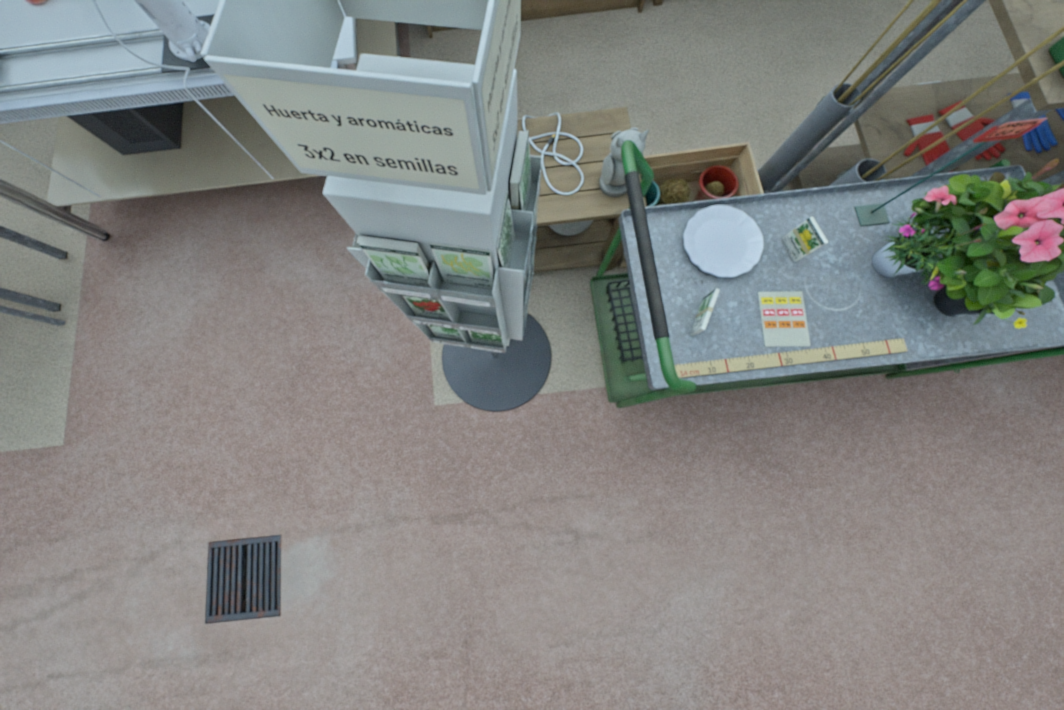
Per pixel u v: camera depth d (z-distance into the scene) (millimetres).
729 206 1134
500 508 1641
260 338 1823
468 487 1662
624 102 1997
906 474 1611
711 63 2023
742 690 1487
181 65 1139
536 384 1721
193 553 1650
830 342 1070
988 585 1523
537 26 2107
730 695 1483
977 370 1680
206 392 1782
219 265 1902
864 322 1077
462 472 1675
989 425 1636
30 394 1810
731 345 1078
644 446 1669
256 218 1944
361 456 1703
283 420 1745
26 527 1695
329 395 1760
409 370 1769
